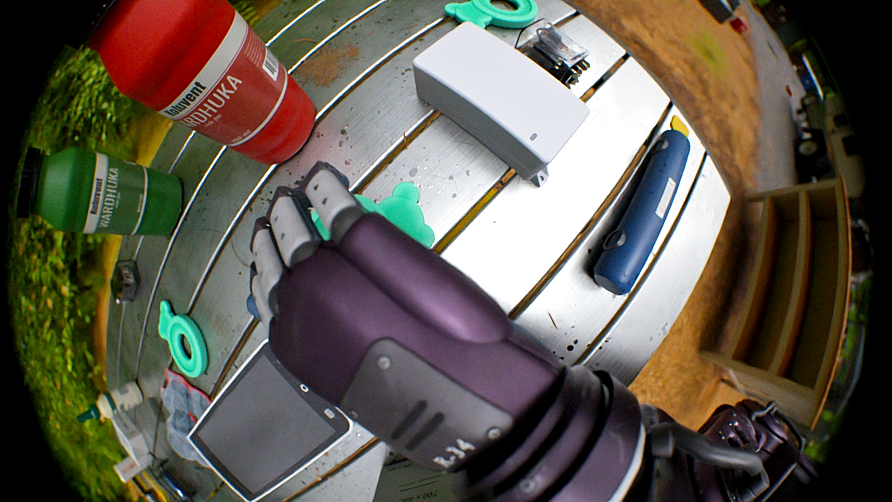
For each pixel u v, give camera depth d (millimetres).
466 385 54
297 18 175
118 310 182
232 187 178
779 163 889
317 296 57
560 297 180
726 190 177
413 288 58
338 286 58
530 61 136
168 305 176
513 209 179
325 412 132
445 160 178
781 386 306
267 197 179
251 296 99
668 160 146
